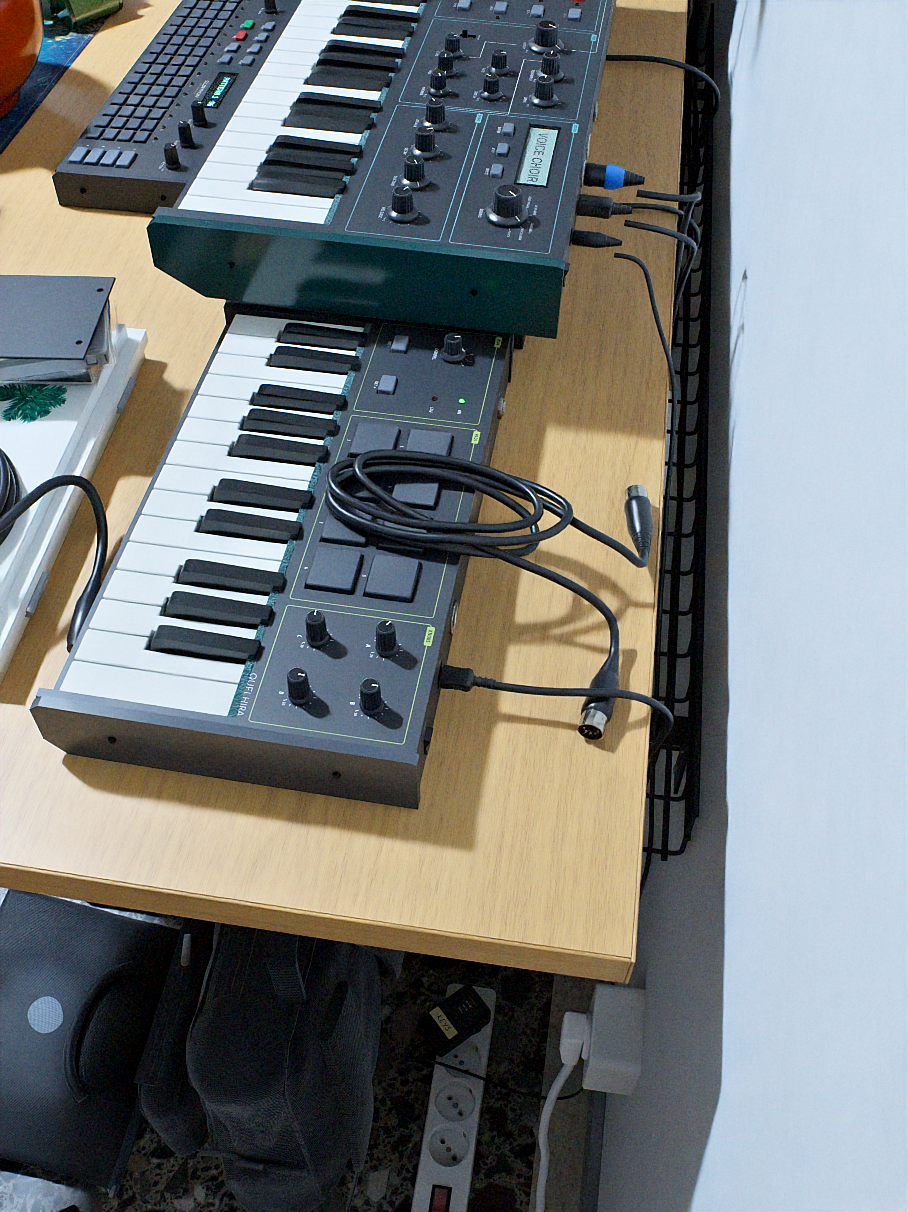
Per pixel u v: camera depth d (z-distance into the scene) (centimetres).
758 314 73.7
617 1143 96.3
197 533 61.5
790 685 49.9
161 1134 105.1
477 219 69.5
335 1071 88.5
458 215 69.7
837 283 49.9
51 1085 114.2
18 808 55.3
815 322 54.0
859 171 47.9
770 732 53.1
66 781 56.2
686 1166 60.4
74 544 65.9
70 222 86.3
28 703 59.1
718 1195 50.8
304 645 56.5
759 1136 44.5
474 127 76.3
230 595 58.8
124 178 84.9
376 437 65.3
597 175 77.2
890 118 43.3
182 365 75.9
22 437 66.8
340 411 67.2
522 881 53.1
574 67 81.9
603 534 61.4
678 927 76.1
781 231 67.9
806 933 41.4
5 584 60.3
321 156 74.0
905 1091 28.9
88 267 82.7
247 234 68.2
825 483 47.8
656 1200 69.5
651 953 89.9
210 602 57.5
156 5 109.9
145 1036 118.7
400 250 67.3
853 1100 33.1
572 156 74.2
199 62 96.6
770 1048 44.7
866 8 49.9
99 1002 119.2
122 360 72.8
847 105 52.0
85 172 85.3
